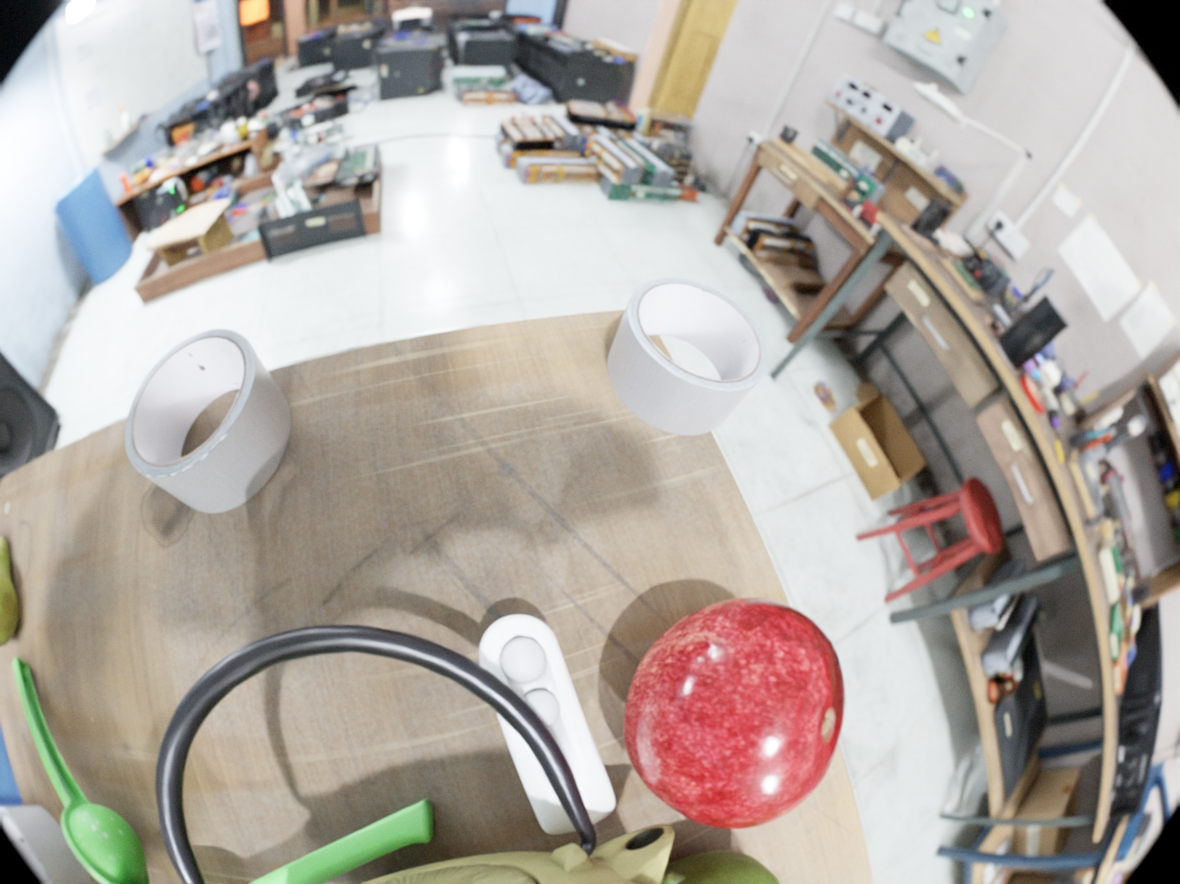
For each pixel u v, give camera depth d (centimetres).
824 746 9.8
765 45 142.4
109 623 11.3
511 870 8.9
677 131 223.3
